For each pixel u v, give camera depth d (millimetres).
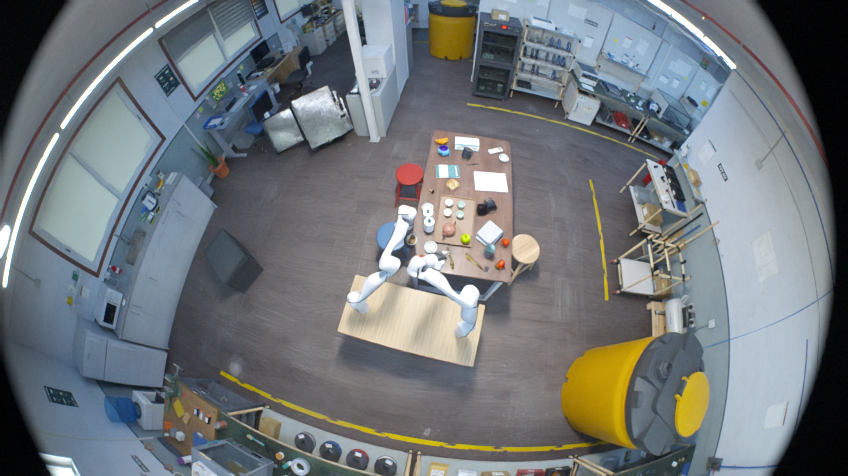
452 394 2203
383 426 2099
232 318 2564
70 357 872
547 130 3539
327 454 1799
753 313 801
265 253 2884
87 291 1342
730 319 1120
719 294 1356
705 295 1580
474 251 1978
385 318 1953
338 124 3125
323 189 3212
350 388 2259
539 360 2268
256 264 2635
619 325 2312
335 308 2590
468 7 3415
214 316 2574
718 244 1446
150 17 1048
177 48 1854
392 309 1979
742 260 1056
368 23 2646
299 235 2957
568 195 3026
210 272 2815
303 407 2176
